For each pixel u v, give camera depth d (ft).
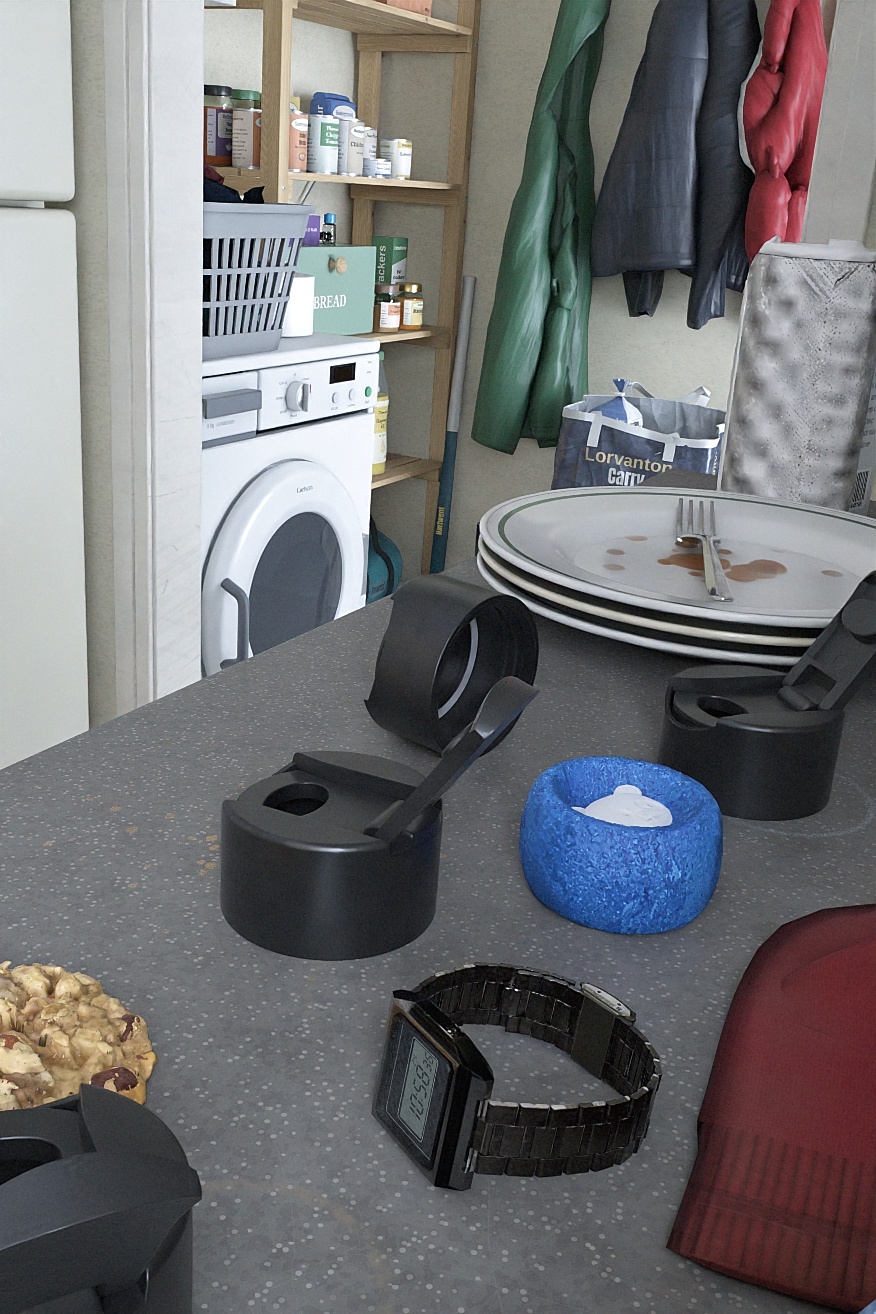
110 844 1.441
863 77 4.067
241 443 6.909
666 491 2.728
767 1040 1.149
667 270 9.666
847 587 2.324
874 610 1.652
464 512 11.050
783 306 2.613
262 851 1.231
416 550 11.383
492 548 2.212
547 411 9.796
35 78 5.084
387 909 1.253
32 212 5.233
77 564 5.893
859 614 1.671
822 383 2.633
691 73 8.670
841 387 2.642
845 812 1.639
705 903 1.353
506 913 1.358
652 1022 1.195
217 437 6.700
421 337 10.045
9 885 1.347
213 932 1.288
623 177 9.013
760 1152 1.015
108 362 5.927
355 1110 1.056
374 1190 0.974
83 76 5.570
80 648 6.034
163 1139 0.832
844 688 1.630
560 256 9.500
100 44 5.484
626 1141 0.991
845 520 2.595
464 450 10.891
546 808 1.342
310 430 7.456
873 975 1.189
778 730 1.559
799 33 8.365
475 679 1.813
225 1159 0.994
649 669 2.090
